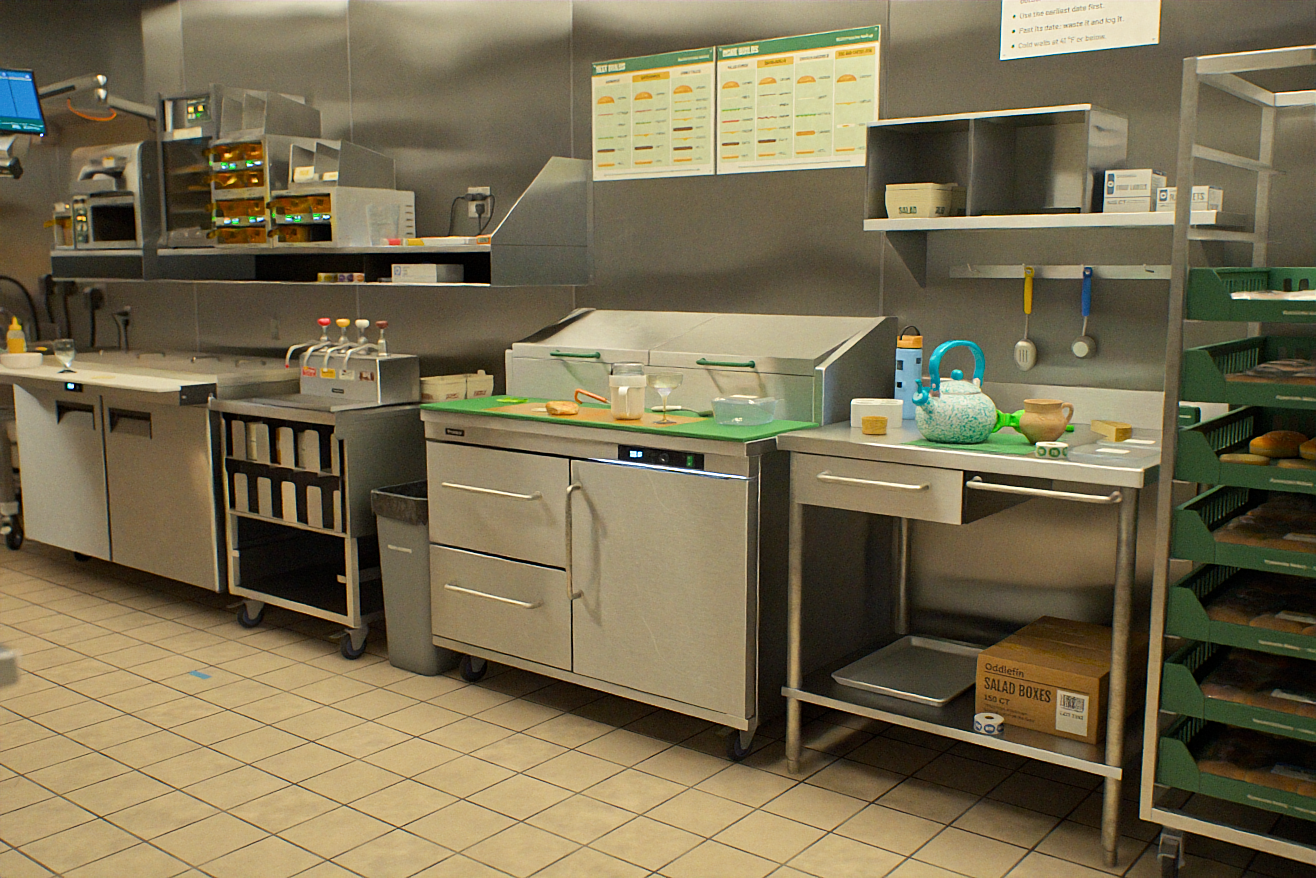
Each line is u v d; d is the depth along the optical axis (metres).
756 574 3.200
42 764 3.355
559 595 3.585
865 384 3.556
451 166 4.799
